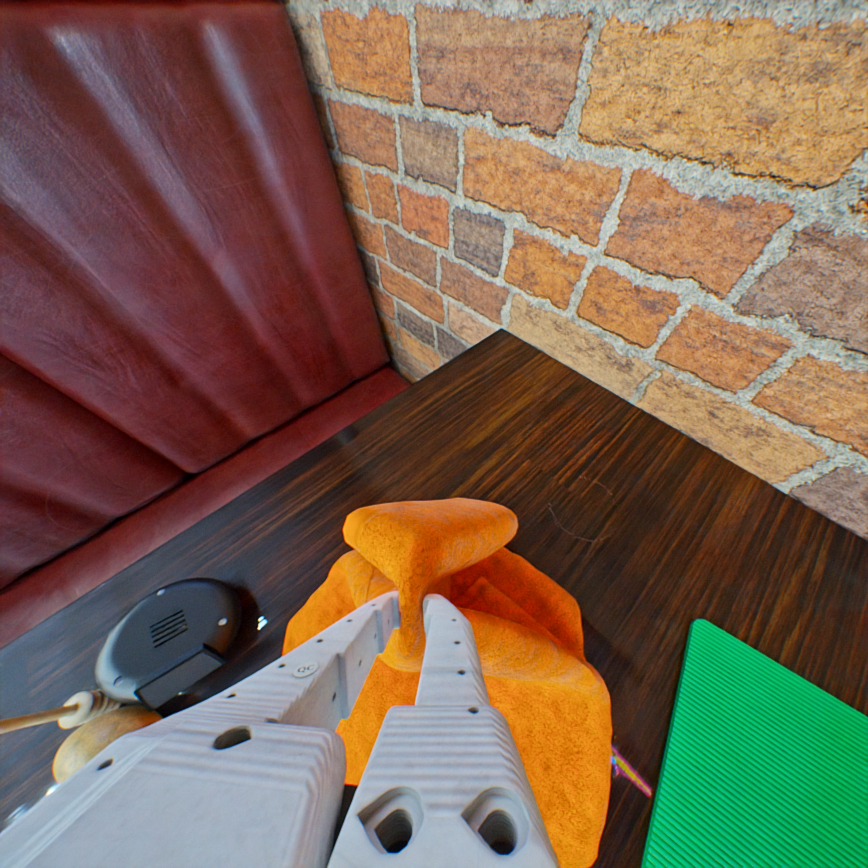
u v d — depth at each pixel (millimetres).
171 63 353
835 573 269
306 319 618
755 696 219
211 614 232
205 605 235
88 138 344
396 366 912
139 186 389
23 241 353
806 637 242
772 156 201
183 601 234
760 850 179
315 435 734
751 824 185
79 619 254
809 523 295
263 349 601
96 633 248
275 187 480
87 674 233
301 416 767
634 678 229
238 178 443
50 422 449
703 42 194
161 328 476
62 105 323
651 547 283
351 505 310
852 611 252
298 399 717
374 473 330
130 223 397
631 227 280
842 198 191
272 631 248
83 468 506
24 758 207
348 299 656
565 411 378
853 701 220
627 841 184
